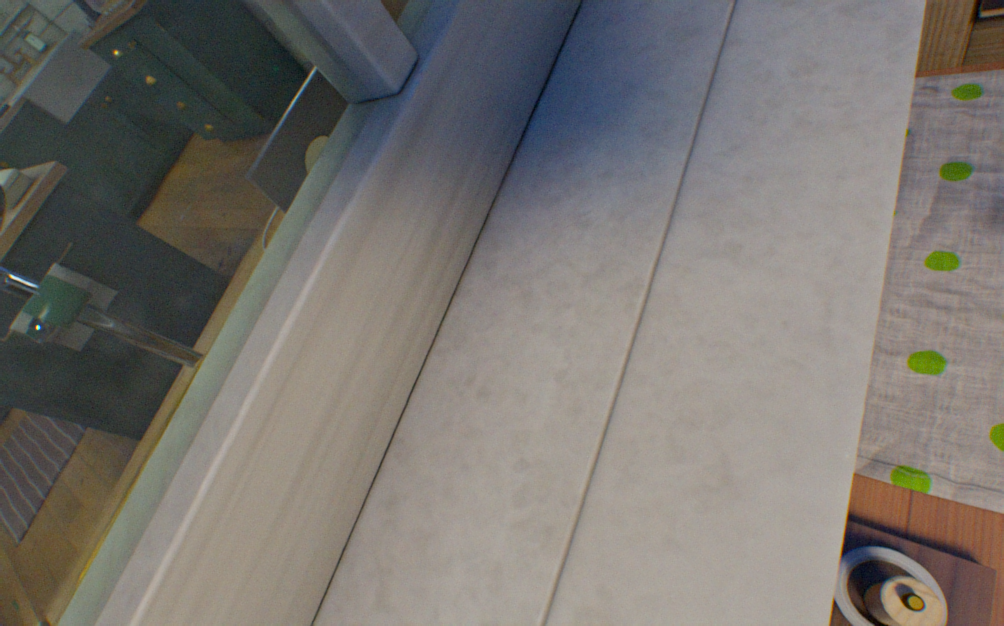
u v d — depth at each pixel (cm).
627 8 22.1
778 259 14.6
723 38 18.5
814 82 16.5
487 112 19.3
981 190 31.0
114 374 160.9
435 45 16.8
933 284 30.1
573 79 21.8
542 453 14.8
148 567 12.2
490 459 15.6
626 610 12.4
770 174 15.8
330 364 15.1
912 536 25.8
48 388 147.8
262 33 269.0
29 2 336.2
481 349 17.7
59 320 25.2
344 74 16.3
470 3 17.7
